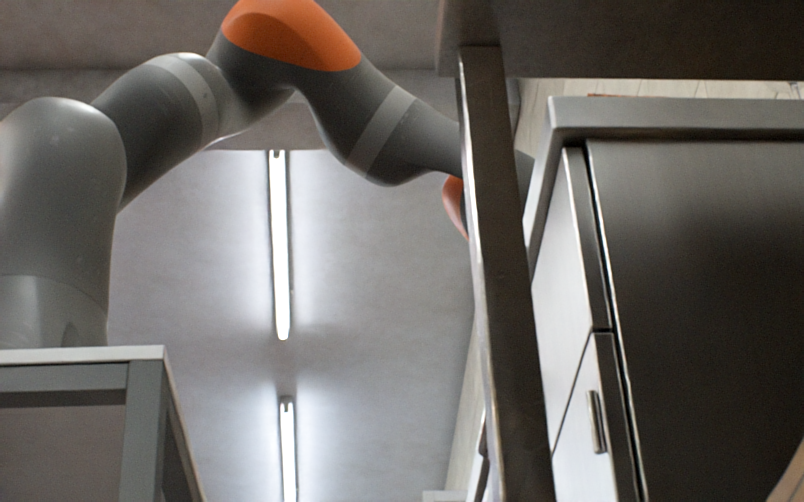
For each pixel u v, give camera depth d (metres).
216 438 6.619
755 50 1.022
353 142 1.819
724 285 1.033
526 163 1.808
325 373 6.164
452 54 1.011
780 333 1.009
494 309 0.860
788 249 1.058
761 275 1.041
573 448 1.076
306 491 7.136
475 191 0.918
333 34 1.808
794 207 1.085
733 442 0.950
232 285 5.564
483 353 0.856
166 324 5.777
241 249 5.365
